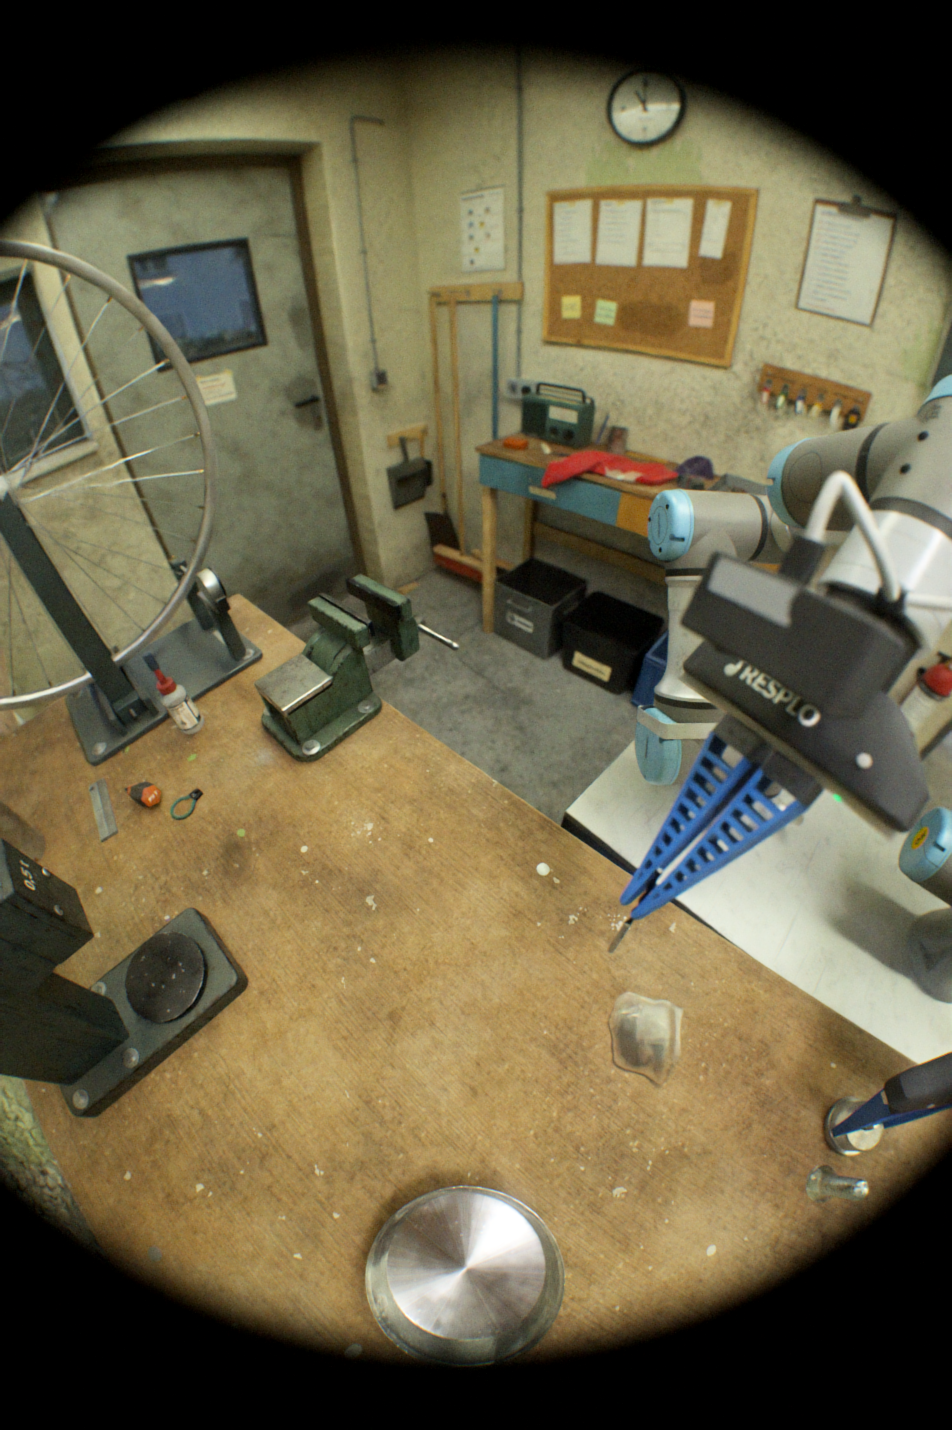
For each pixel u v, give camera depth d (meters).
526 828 0.526
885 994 0.396
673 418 1.378
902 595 0.138
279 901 0.470
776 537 0.398
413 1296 0.214
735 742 0.205
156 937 0.399
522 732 1.785
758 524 0.402
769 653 0.134
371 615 0.678
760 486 1.249
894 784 0.144
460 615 2.346
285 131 0.934
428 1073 0.353
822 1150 0.264
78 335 1.022
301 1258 0.238
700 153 0.780
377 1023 0.384
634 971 0.407
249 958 0.425
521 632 2.076
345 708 0.639
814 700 0.120
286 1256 0.238
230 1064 0.352
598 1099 0.330
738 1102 0.311
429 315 1.651
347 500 2.195
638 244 1.068
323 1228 0.258
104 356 1.136
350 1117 0.326
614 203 1.017
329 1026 0.381
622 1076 0.341
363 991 0.405
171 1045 0.344
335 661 0.593
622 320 1.265
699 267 1.008
